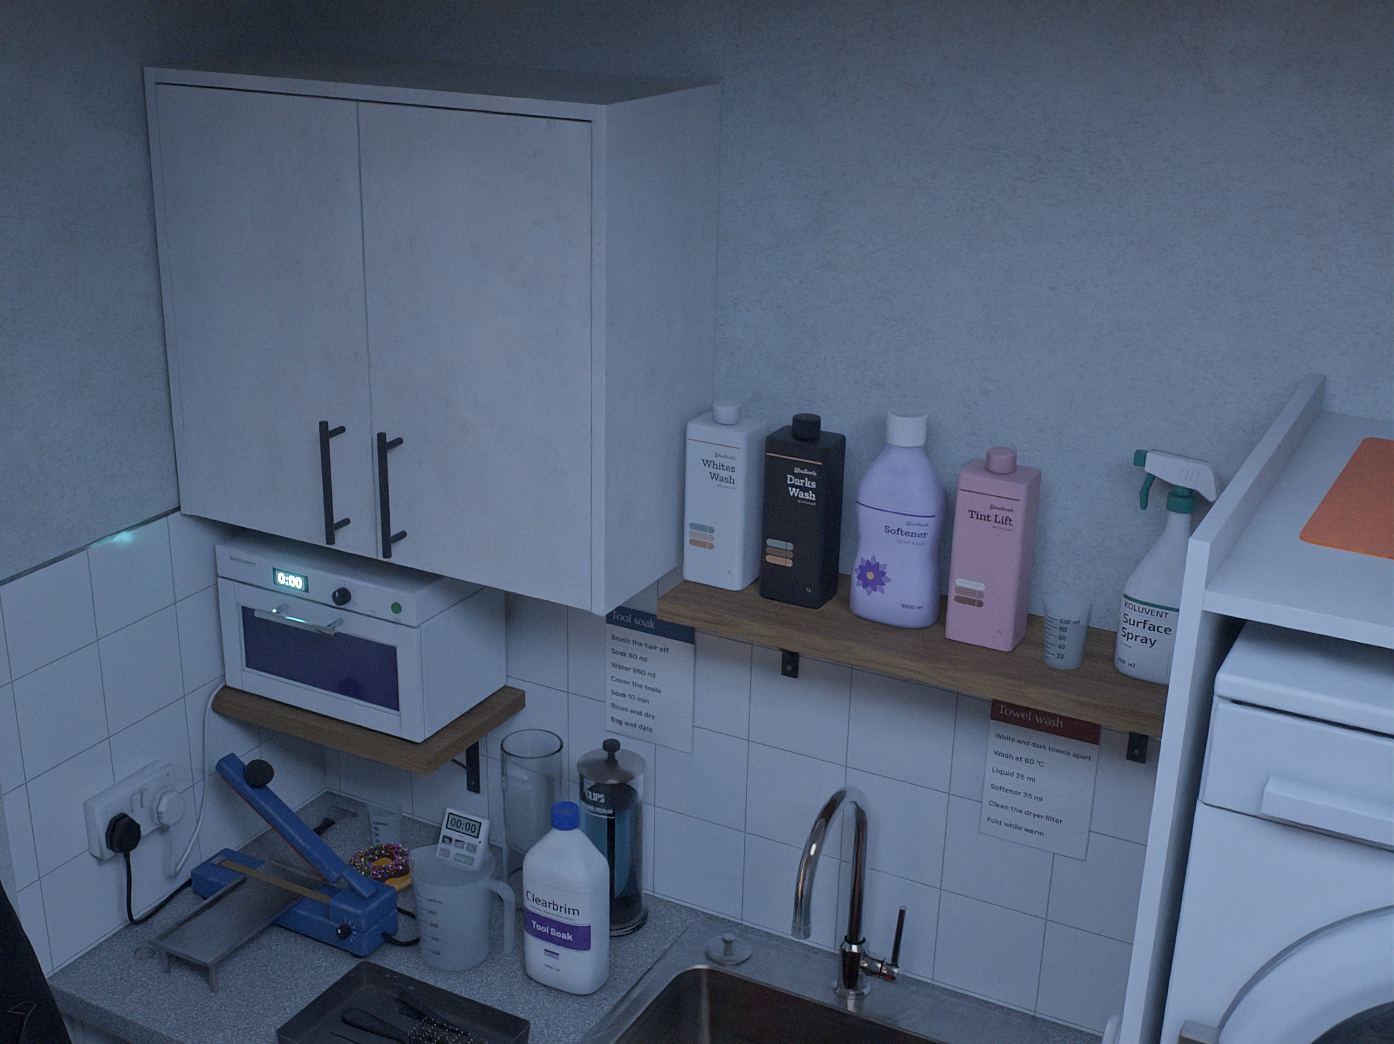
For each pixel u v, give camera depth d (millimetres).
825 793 2384
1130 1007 1563
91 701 2337
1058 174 1961
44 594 2225
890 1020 2313
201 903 2435
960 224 2035
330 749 2828
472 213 2019
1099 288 1980
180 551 2440
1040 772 2209
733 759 2440
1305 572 1448
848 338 2151
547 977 2360
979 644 2048
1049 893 2264
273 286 2201
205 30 2290
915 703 2270
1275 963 1496
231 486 2349
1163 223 1922
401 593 2320
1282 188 1849
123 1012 2289
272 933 2472
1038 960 2304
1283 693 1403
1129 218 1938
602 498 2059
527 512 2119
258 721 2517
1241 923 1489
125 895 2469
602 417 2022
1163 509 2026
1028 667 2000
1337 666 1442
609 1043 2255
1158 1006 1641
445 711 2433
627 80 2125
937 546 2072
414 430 2164
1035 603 2143
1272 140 1839
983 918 2324
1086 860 2221
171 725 2491
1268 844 1454
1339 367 1880
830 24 2034
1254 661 1448
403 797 2781
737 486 2139
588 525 2081
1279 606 1381
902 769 2311
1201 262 1916
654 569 2211
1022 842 2254
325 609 2398
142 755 2448
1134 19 1867
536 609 2526
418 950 2443
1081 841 2212
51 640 2251
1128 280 1961
